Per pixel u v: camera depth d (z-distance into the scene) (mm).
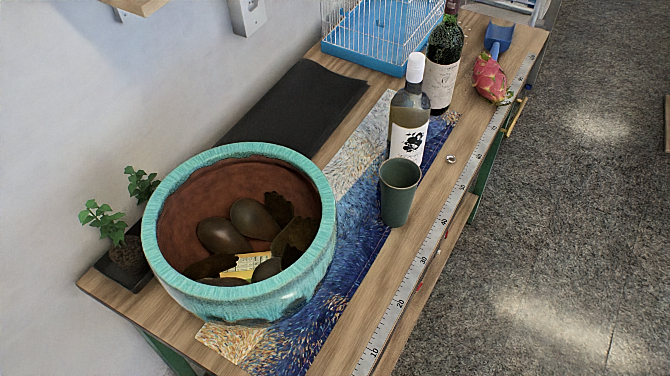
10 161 715
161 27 865
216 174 846
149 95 902
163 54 893
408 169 886
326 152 1081
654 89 2517
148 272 868
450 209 972
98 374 1098
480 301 1810
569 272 1876
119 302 866
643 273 1866
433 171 1038
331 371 780
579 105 2460
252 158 826
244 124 1111
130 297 872
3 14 630
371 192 1005
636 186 2128
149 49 860
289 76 1211
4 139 695
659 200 2078
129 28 806
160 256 683
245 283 747
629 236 1970
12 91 678
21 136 715
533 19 1764
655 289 1824
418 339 1725
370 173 1037
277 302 668
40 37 683
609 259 1907
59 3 688
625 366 1652
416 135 904
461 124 1125
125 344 1143
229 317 672
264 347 807
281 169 846
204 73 1013
